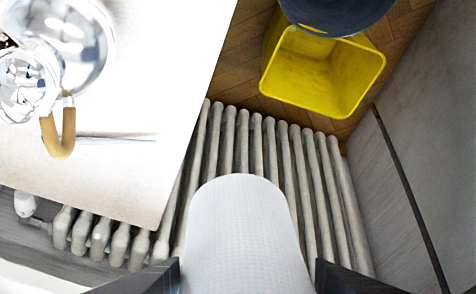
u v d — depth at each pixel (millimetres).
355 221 927
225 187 148
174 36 455
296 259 112
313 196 1031
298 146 1118
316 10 945
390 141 1122
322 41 1157
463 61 833
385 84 1181
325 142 1158
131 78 510
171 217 859
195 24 438
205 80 484
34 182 716
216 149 1049
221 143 1205
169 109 529
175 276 125
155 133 564
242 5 1156
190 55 466
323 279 108
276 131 1202
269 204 136
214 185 155
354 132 1332
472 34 818
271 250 110
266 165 1098
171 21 443
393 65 1142
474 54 799
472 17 828
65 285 628
